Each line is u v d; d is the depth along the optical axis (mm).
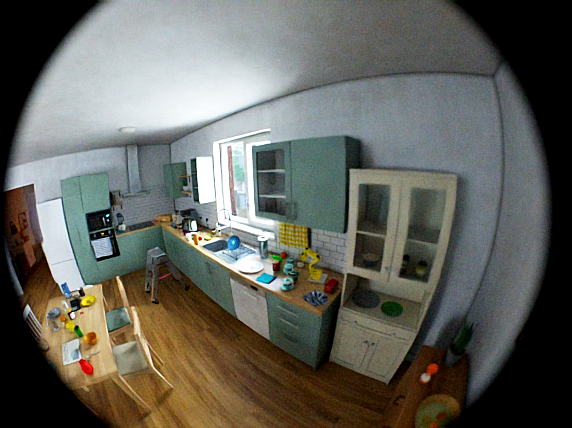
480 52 456
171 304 2596
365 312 1353
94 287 1606
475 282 977
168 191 3833
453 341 1065
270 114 2074
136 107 1559
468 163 947
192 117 2401
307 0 527
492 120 723
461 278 1070
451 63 725
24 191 2660
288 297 1548
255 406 1173
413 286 1036
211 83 1422
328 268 1951
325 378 1454
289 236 2129
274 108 2020
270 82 1527
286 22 704
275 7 582
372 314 1315
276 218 1837
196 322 2280
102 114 1408
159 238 3837
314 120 1742
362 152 1513
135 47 653
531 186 399
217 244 2909
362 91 1374
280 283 1763
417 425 354
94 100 1048
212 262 2367
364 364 1352
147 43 662
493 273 760
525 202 463
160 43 705
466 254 1037
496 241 813
